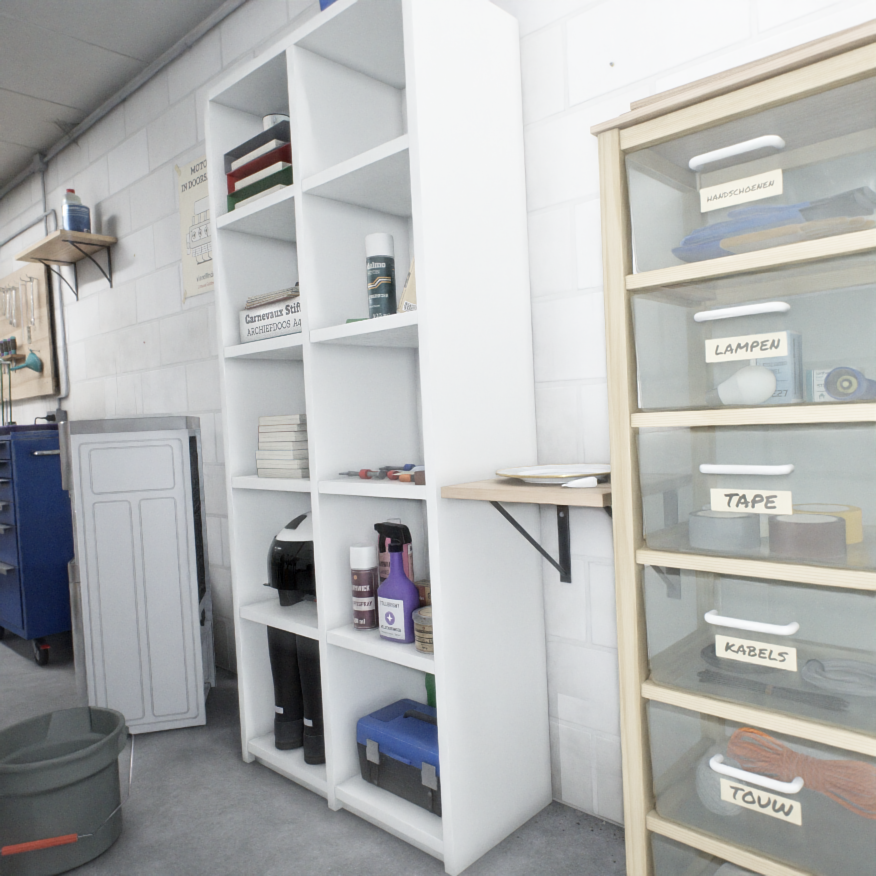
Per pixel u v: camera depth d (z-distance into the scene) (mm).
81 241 3097
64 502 2911
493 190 1544
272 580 2017
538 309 1637
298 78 1633
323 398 1677
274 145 1735
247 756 1953
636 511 1120
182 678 2191
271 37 2278
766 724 995
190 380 2773
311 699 1795
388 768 1638
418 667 1466
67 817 1500
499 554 1547
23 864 1477
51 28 2556
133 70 2881
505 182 1576
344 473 1687
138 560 2154
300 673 1809
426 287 1385
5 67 2809
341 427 1717
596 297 1533
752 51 1286
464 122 1474
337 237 1713
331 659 1687
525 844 1526
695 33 1353
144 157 2922
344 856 1515
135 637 2158
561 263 1589
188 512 2181
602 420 1541
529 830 1576
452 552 1433
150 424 2151
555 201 1589
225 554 2669
